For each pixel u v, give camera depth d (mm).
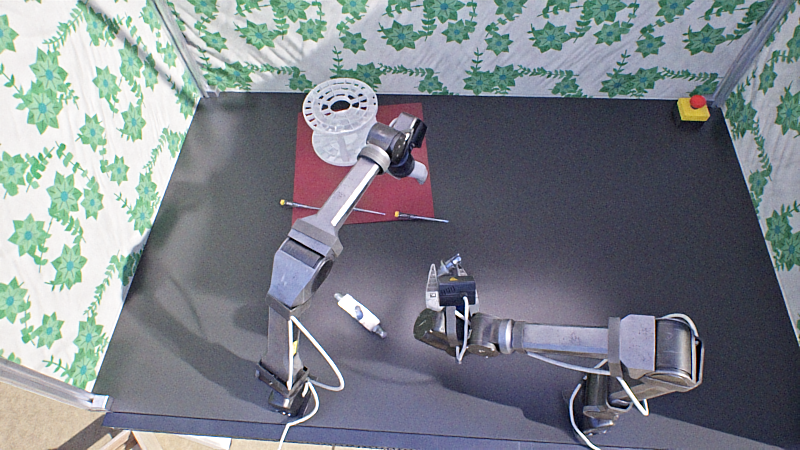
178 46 1434
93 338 1143
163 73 1387
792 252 1153
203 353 1174
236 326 1204
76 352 1089
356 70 1496
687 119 1414
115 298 1217
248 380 1137
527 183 1374
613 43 1349
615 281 1217
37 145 964
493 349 812
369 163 926
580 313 1180
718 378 1091
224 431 1086
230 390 1127
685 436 1036
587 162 1400
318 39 1408
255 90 1596
